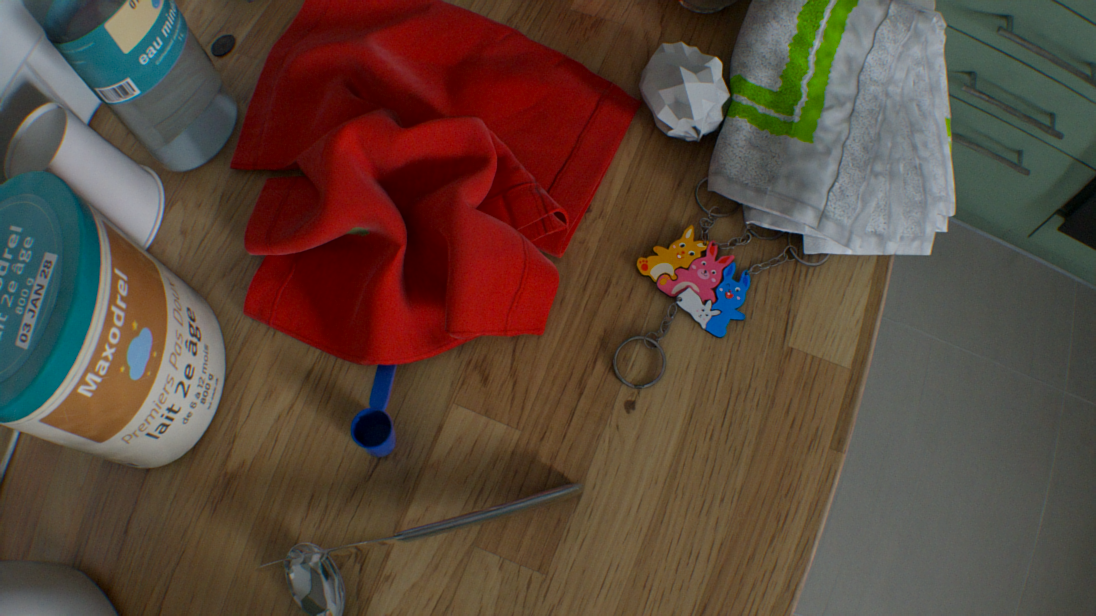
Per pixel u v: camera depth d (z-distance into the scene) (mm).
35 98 416
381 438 396
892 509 1230
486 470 392
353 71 470
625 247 435
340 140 394
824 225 407
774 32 441
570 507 384
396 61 471
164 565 371
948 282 1382
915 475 1250
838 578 1191
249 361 416
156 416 344
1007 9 816
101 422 305
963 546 1194
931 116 443
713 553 373
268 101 473
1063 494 1210
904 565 1191
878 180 412
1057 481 1222
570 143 455
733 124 437
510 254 396
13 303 261
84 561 369
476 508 385
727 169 433
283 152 454
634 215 442
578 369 411
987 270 1389
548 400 405
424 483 390
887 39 415
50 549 371
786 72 442
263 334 422
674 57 447
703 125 438
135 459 362
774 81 443
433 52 482
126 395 312
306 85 471
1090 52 788
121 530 378
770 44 446
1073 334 1331
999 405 1287
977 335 1340
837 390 401
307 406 406
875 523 1223
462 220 384
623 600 365
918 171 422
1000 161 1045
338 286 426
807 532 374
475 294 390
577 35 492
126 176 415
